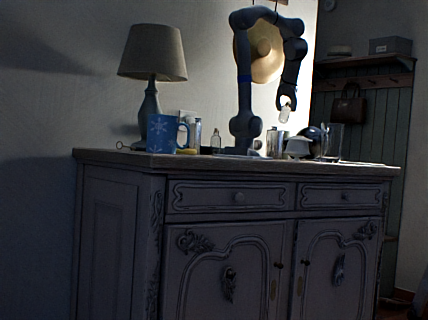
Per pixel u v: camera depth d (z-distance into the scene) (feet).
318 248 6.489
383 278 12.896
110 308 5.607
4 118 5.784
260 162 5.667
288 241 6.187
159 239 5.117
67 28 6.102
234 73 7.622
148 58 5.916
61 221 6.288
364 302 7.091
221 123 7.570
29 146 5.976
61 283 6.365
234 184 5.568
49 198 6.174
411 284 12.915
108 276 5.648
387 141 13.353
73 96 6.225
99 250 5.815
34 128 5.990
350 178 6.697
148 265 5.076
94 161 5.862
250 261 5.835
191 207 5.254
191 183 5.244
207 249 5.386
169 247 5.134
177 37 6.121
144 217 5.084
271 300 6.058
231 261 5.671
